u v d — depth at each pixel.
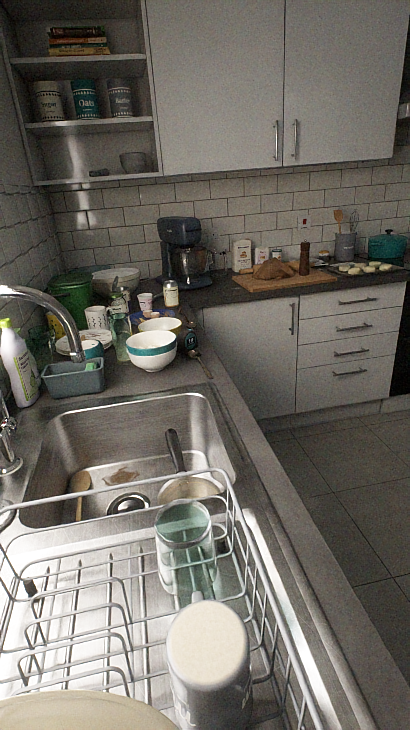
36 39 1.761
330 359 2.109
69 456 0.967
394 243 2.222
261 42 1.672
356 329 2.061
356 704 0.381
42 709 0.247
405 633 1.261
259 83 1.733
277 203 2.275
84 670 0.433
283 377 2.101
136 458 1.020
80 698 0.244
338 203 2.341
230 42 1.652
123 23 1.794
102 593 0.514
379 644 0.431
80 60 1.593
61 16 1.715
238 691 0.324
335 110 1.835
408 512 1.704
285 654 0.432
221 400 0.934
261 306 1.906
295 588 0.494
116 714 0.260
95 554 0.571
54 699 0.241
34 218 1.655
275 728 0.375
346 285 1.900
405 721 0.369
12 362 0.924
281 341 2.007
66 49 1.634
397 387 2.277
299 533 0.573
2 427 0.769
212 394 0.967
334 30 1.703
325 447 2.153
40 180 1.811
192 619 0.357
